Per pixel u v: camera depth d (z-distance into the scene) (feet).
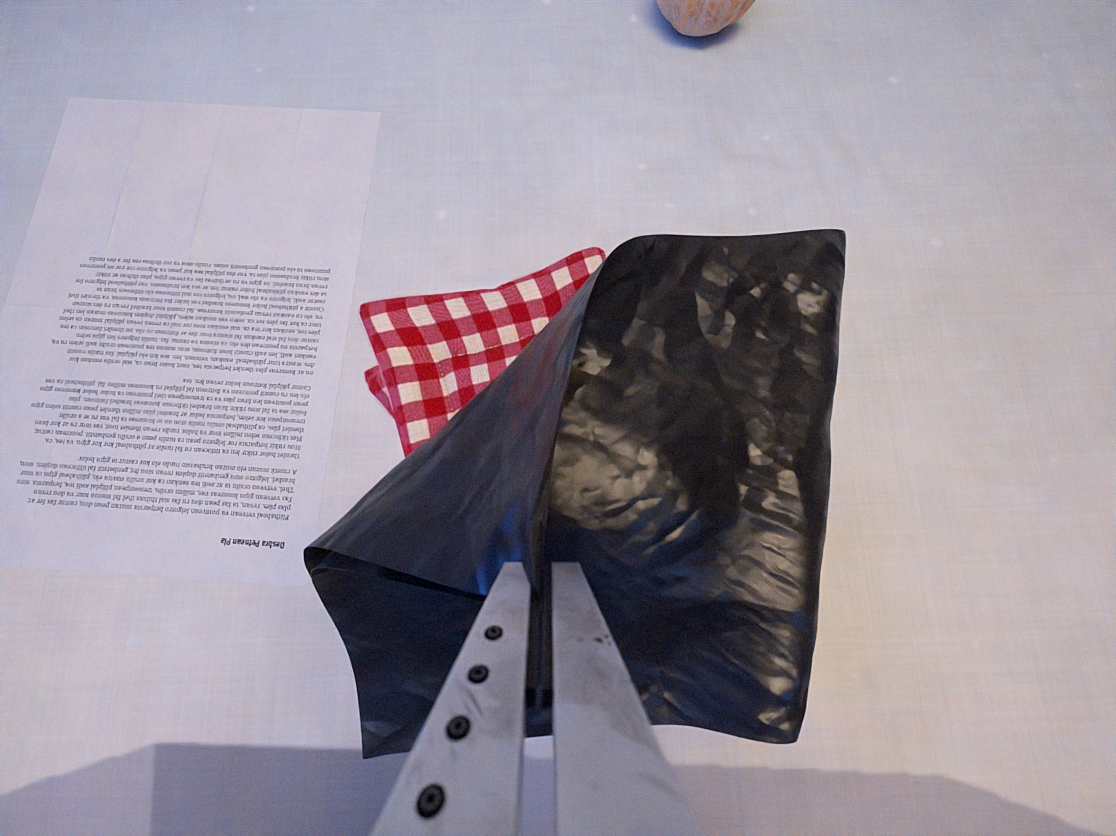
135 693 0.655
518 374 0.475
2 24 0.887
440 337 0.642
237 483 0.711
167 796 0.630
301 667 0.661
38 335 0.761
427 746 0.179
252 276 0.779
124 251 0.790
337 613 0.582
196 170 0.820
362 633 0.607
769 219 0.796
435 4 0.890
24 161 0.827
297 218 0.800
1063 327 0.754
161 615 0.675
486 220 0.798
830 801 0.624
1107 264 0.775
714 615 0.618
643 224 0.795
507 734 0.184
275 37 0.877
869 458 0.714
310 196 0.809
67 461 0.720
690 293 0.638
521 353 0.518
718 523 0.605
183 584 0.684
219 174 0.818
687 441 0.607
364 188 0.811
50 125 0.842
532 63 0.862
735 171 0.814
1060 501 0.700
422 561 0.381
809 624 0.596
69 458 0.721
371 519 0.438
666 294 0.629
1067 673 0.653
